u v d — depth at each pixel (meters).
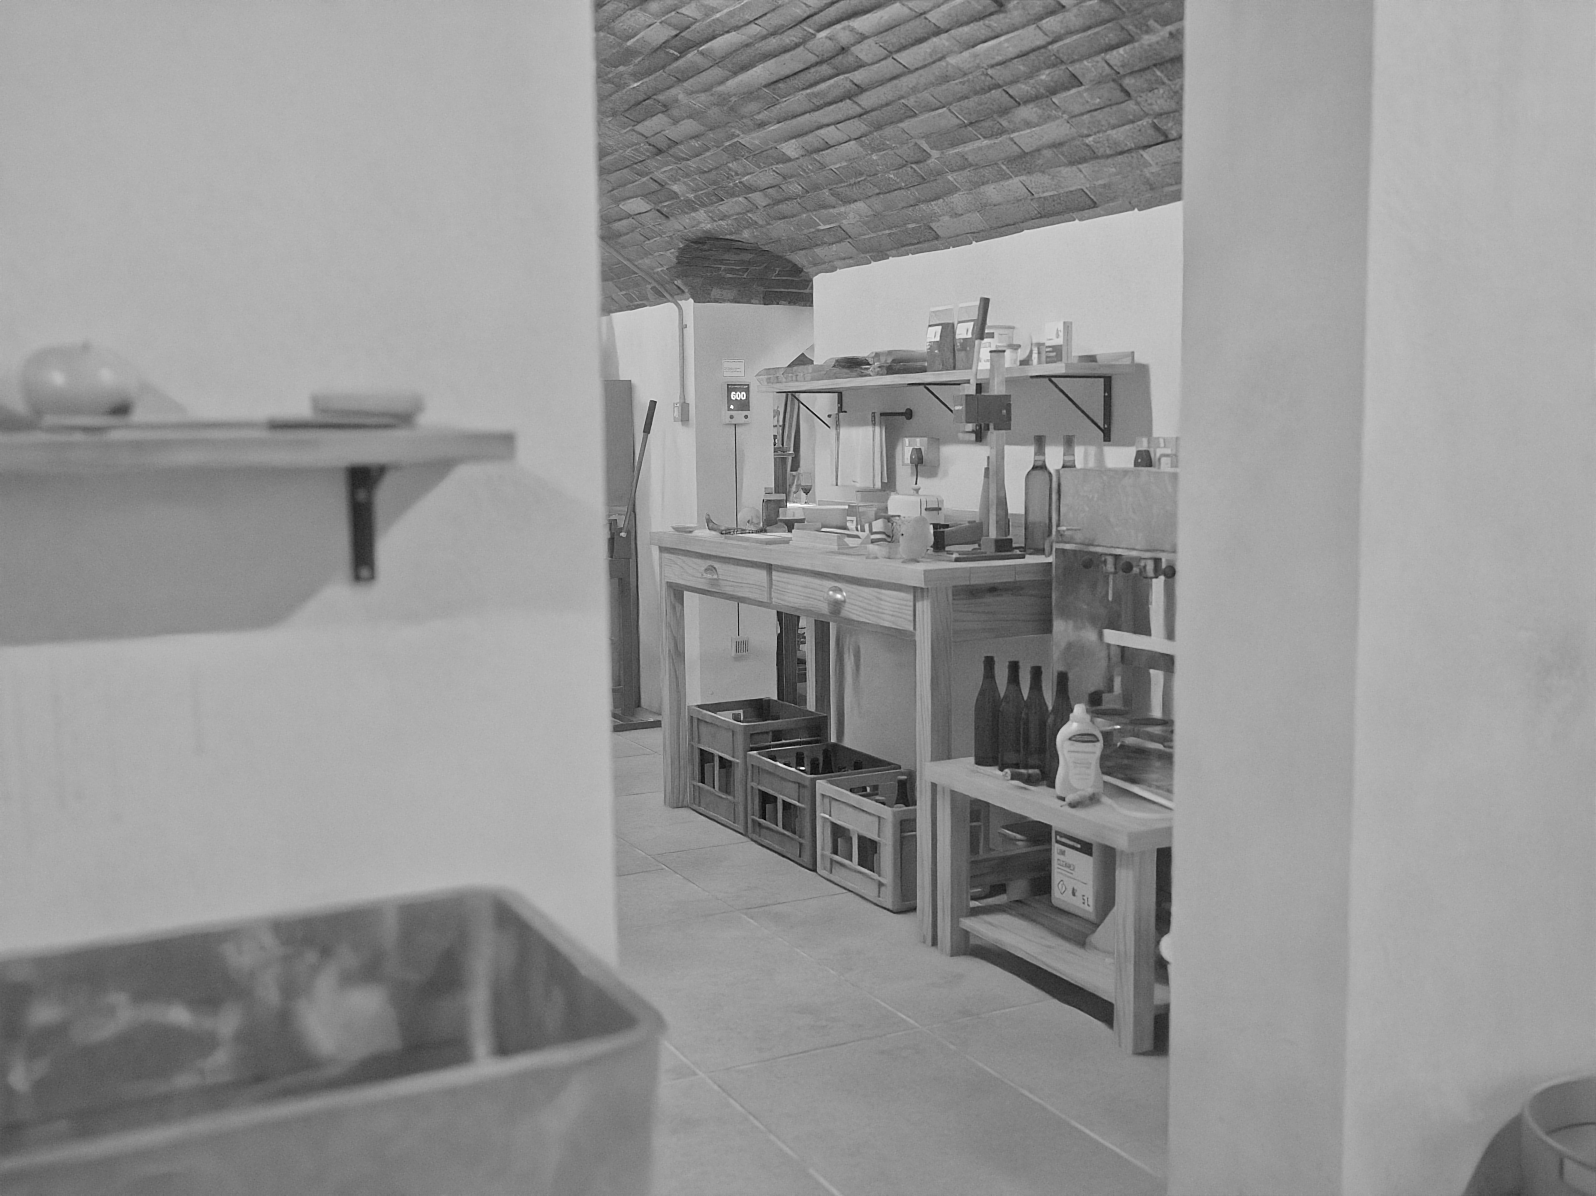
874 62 3.831
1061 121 3.683
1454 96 1.963
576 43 1.443
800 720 4.782
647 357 6.687
